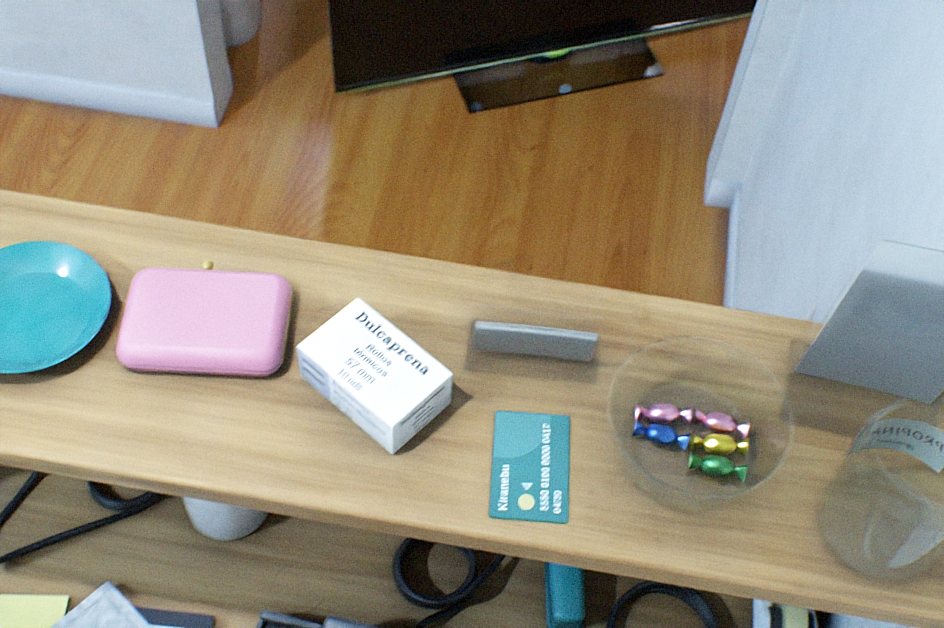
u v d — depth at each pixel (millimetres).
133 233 939
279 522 1139
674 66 2594
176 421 844
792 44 2001
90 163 2366
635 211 2352
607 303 919
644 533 809
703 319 914
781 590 792
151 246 933
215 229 945
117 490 1151
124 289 908
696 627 1096
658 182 2398
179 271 883
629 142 2458
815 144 1667
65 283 903
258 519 1121
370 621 1087
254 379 867
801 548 808
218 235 942
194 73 2328
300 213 2314
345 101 2492
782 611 1058
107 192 2325
